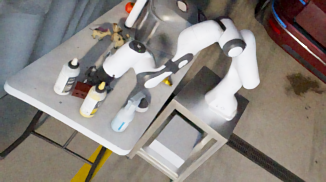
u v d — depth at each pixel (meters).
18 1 2.397
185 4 1.822
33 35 1.679
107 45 1.709
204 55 3.345
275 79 3.921
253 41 1.586
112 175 2.065
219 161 2.660
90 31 1.693
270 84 3.789
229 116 1.983
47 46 2.005
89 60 1.586
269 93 3.669
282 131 3.408
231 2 4.366
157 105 1.681
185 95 1.873
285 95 3.851
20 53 1.733
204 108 1.905
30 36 1.672
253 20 4.457
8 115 1.915
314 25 3.521
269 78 3.851
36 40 1.745
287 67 4.279
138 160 2.233
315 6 3.411
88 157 2.038
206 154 1.973
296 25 3.563
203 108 1.900
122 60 1.332
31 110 1.997
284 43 3.714
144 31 1.756
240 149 3.019
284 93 3.863
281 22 3.581
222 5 4.171
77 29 2.230
